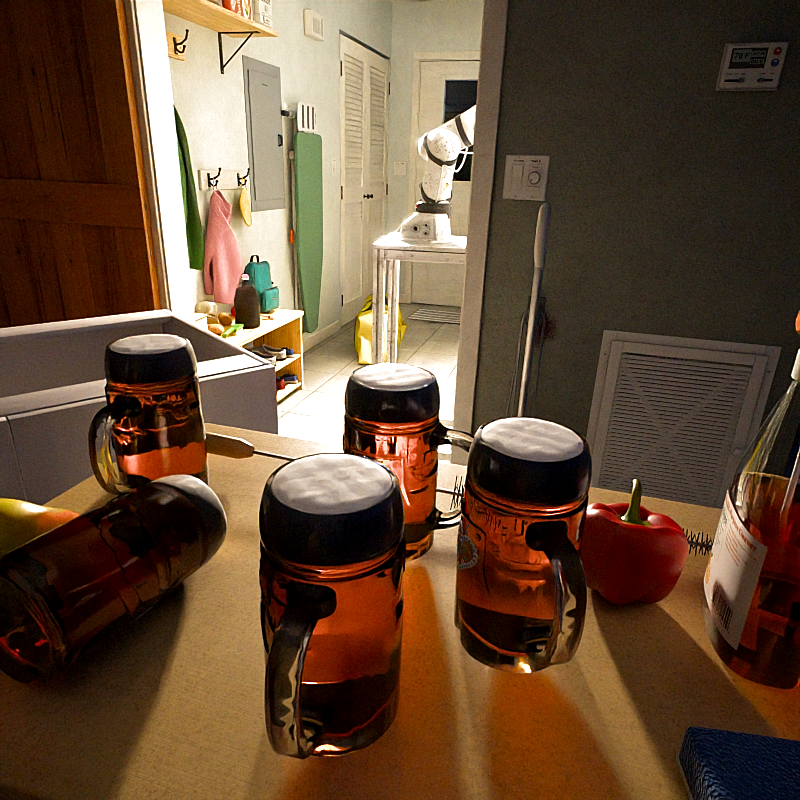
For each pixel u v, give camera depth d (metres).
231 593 0.468
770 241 1.482
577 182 1.562
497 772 0.337
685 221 1.520
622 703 0.384
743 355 1.576
